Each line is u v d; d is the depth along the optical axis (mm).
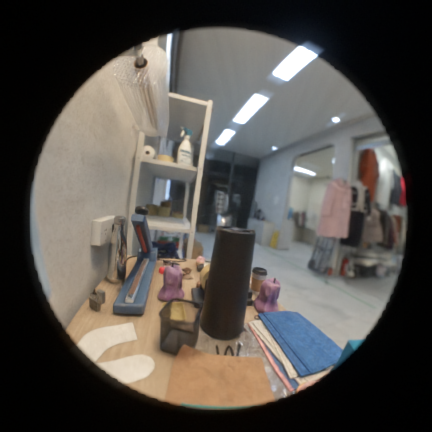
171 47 1497
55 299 319
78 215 429
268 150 5788
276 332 430
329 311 1891
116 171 696
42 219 276
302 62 1928
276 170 5697
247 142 5377
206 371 312
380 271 3240
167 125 751
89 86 340
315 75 2135
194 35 1754
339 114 2944
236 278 407
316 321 1675
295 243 6865
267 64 2159
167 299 540
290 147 5048
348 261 3297
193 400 239
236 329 420
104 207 617
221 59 2200
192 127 1418
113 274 586
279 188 5425
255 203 6664
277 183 5563
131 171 945
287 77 2318
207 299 438
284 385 286
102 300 416
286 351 362
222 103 3404
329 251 3395
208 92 3079
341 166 3294
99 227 526
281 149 5370
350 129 3081
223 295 409
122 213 875
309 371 295
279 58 1990
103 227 548
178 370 302
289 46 1708
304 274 3186
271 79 2467
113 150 622
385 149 3624
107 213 656
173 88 2495
